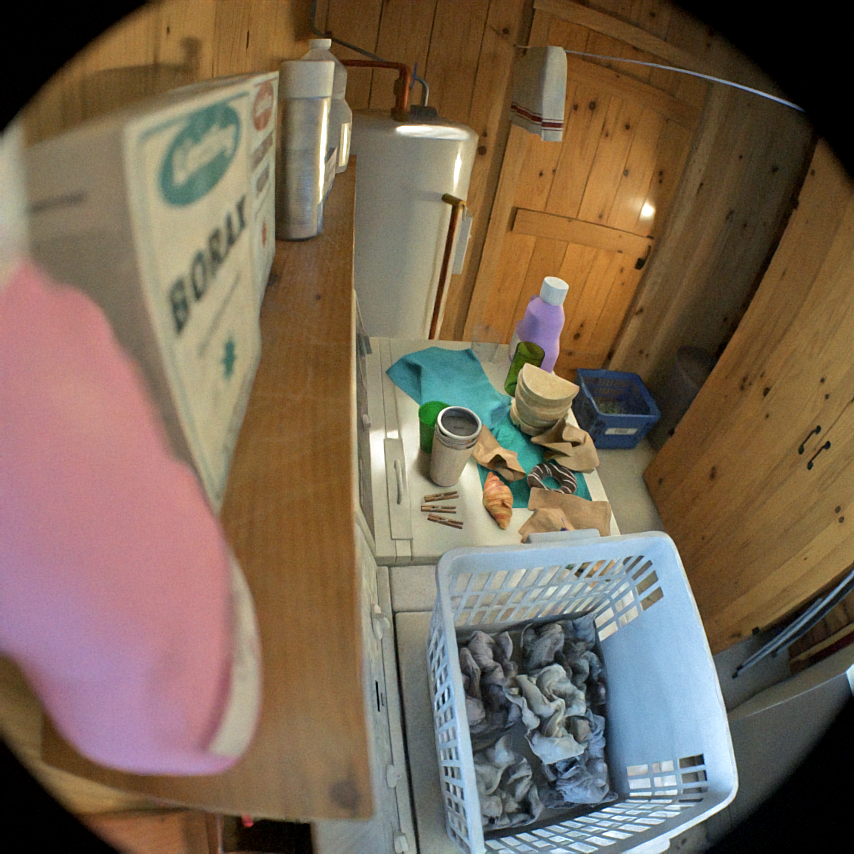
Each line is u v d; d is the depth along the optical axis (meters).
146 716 0.096
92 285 0.142
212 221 0.208
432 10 1.032
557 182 1.637
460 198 1.212
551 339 1.167
